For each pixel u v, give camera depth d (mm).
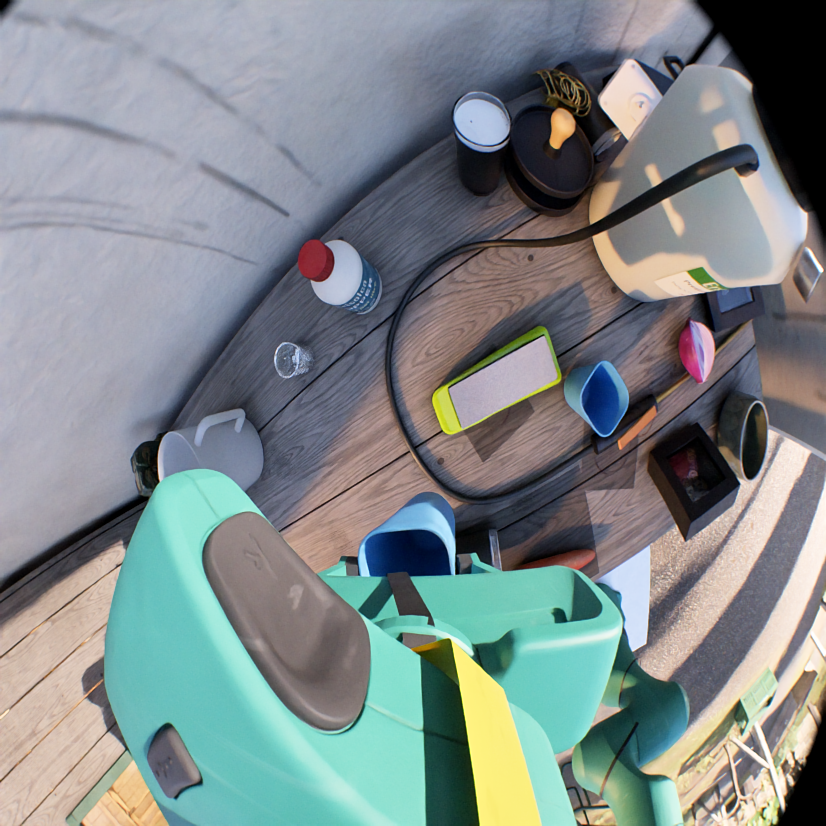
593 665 70
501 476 419
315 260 271
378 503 508
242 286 462
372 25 138
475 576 141
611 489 348
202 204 257
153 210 214
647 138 88
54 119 56
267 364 519
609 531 362
